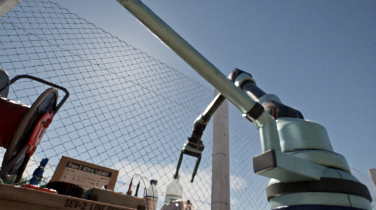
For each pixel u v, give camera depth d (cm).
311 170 26.7
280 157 25.3
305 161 27.1
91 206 49.6
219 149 177.2
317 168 27.5
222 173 165.4
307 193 26.7
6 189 42.4
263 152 27.7
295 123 34.7
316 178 26.4
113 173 102.6
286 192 28.3
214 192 160.5
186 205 79.7
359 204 25.2
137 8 30.3
